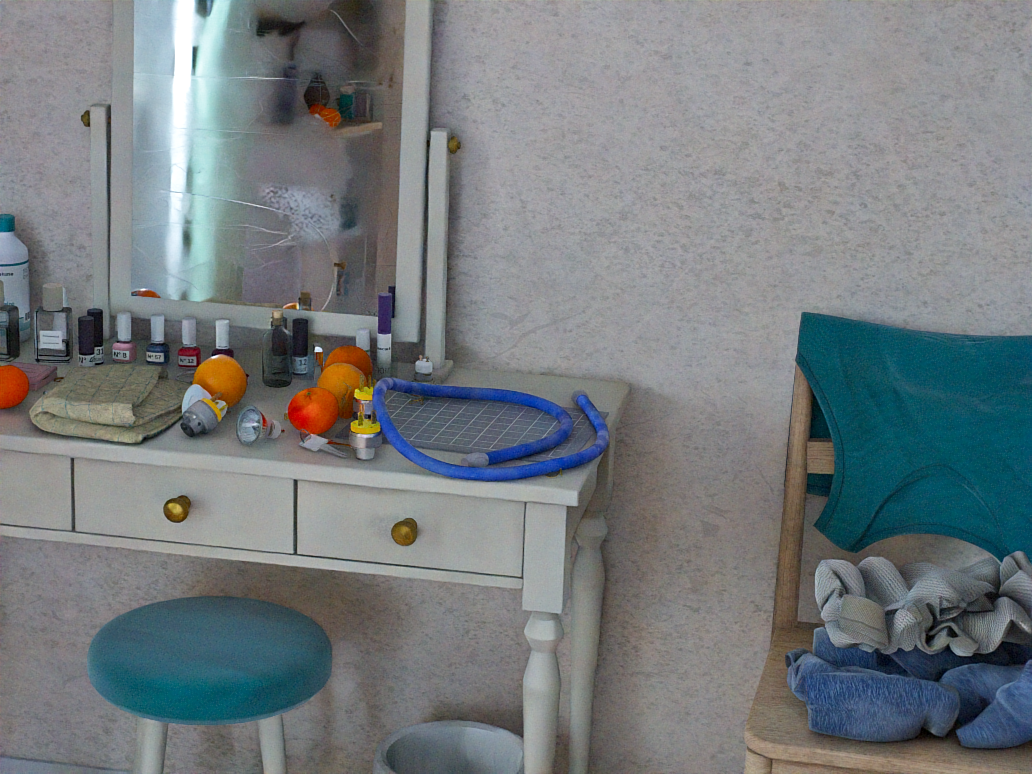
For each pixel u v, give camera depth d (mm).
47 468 2985
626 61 3138
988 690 2884
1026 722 2833
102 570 3497
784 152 3135
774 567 3304
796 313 3194
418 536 2919
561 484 2849
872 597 2910
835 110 3106
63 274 3374
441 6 3163
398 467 2886
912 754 2843
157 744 3070
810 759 2851
